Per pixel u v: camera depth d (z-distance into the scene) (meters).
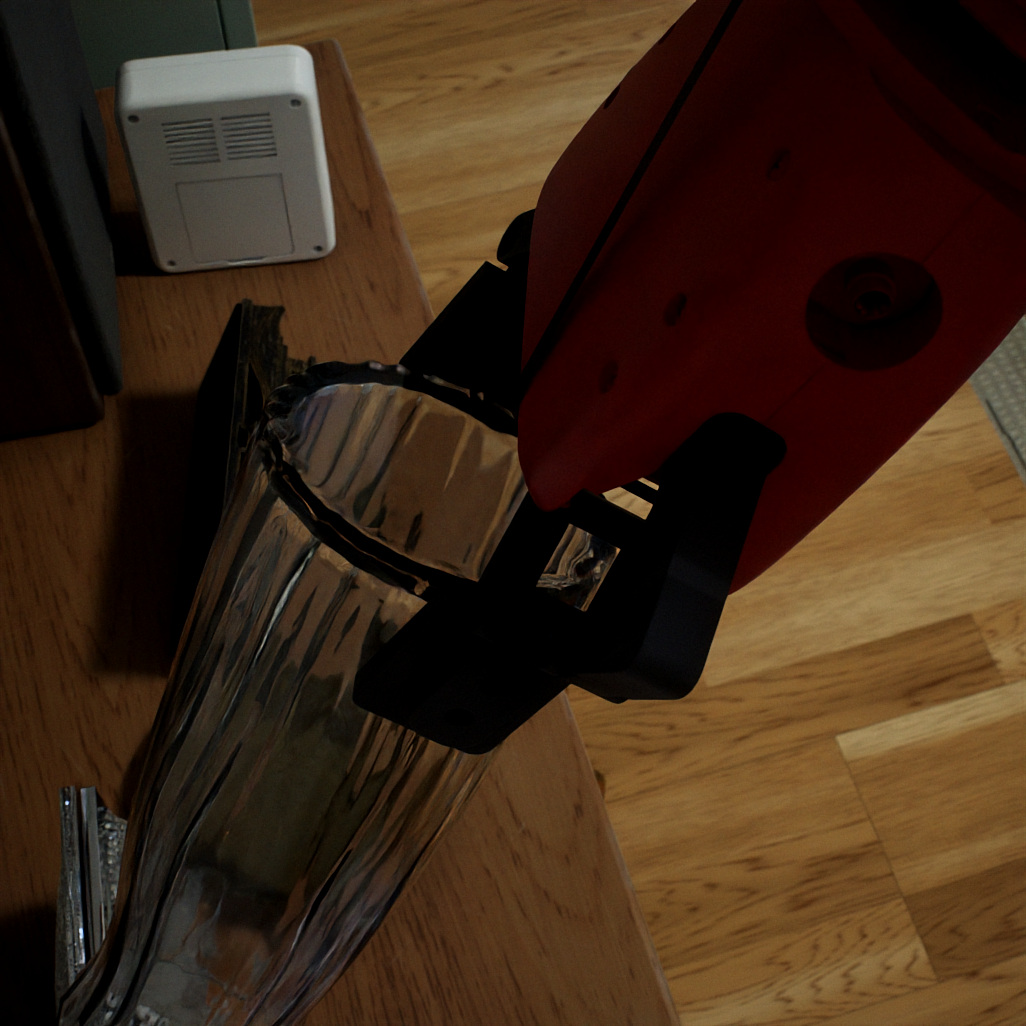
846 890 1.286
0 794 0.708
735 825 1.315
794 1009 1.238
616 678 0.276
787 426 0.278
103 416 0.802
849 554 1.444
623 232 0.297
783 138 0.262
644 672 0.270
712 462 0.277
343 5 1.812
